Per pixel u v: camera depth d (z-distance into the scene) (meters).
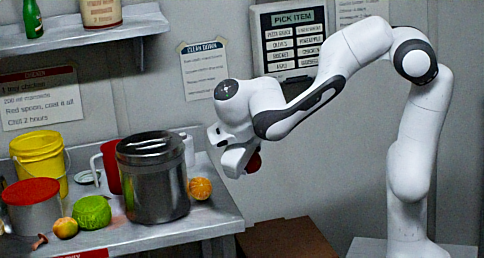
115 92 2.423
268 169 2.663
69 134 2.433
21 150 2.158
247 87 1.794
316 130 2.660
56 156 2.216
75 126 2.429
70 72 2.360
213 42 2.448
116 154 2.027
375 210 2.841
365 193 2.803
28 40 2.139
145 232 2.014
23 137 2.293
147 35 2.389
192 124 2.532
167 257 2.680
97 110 2.430
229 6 2.426
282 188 2.704
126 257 2.638
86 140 2.455
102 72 2.392
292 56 2.413
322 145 2.686
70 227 1.978
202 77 2.479
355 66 1.749
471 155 2.874
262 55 2.395
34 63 2.324
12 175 2.402
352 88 2.640
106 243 1.971
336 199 2.779
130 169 1.984
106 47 2.365
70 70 2.357
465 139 2.841
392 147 1.934
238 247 2.597
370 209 2.834
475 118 2.820
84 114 2.423
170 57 2.434
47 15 2.285
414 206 1.894
